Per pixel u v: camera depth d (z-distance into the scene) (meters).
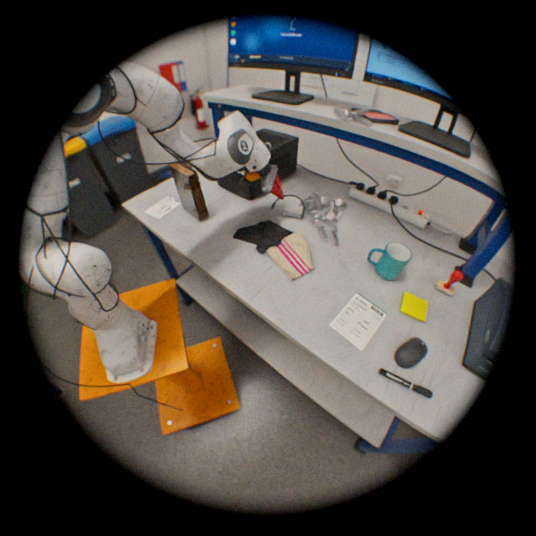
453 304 0.616
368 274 0.694
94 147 1.627
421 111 1.563
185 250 0.766
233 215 0.893
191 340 1.407
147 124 0.431
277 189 0.765
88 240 2.038
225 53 2.306
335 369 0.511
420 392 0.454
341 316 0.600
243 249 0.768
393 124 0.613
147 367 0.579
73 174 1.596
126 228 2.141
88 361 0.588
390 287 0.661
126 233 2.091
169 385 1.214
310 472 0.951
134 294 0.745
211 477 0.934
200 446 1.028
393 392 0.470
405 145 0.543
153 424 1.084
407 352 0.499
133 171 2.034
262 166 0.696
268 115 0.786
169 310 0.706
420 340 0.527
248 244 0.784
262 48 0.690
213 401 1.166
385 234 0.817
